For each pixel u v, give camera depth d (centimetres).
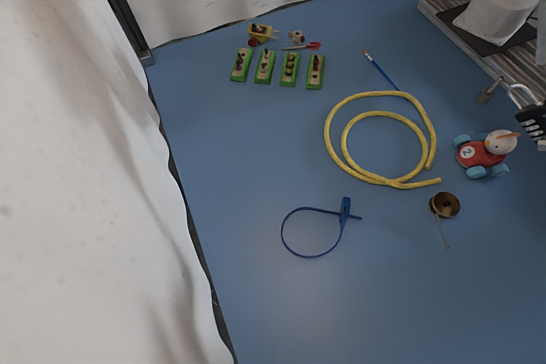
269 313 48.6
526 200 55.5
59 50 26.0
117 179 27.9
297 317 48.1
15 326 11.3
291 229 54.9
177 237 43.3
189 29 79.5
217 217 56.6
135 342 19.7
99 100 31.4
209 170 61.5
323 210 55.0
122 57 52.7
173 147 64.5
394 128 64.3
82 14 37.3
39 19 24.3
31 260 13.8
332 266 51.5
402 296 48.8
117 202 25.3
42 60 22.5
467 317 47.0
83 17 37.4
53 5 30.8
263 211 56.8
